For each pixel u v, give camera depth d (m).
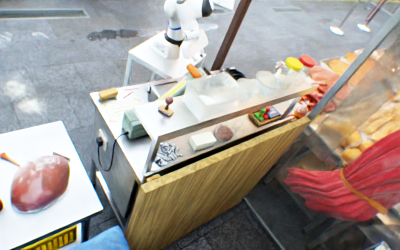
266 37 4.502
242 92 1.267
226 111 1.142
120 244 0.940
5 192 1.045
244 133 1.513
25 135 1.224
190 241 1.904
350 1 7.898
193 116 1.061
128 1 3.864
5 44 2.588
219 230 2.024
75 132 2.194
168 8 1.626
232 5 4.930
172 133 0.947
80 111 2.345
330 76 2.682
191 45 1.471
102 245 0.896
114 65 2.874
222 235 2.006
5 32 2.694
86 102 2.431
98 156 1.447
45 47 2.730
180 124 1.011
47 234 1.006
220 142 1.411
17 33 2.737
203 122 1.019
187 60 1.953
